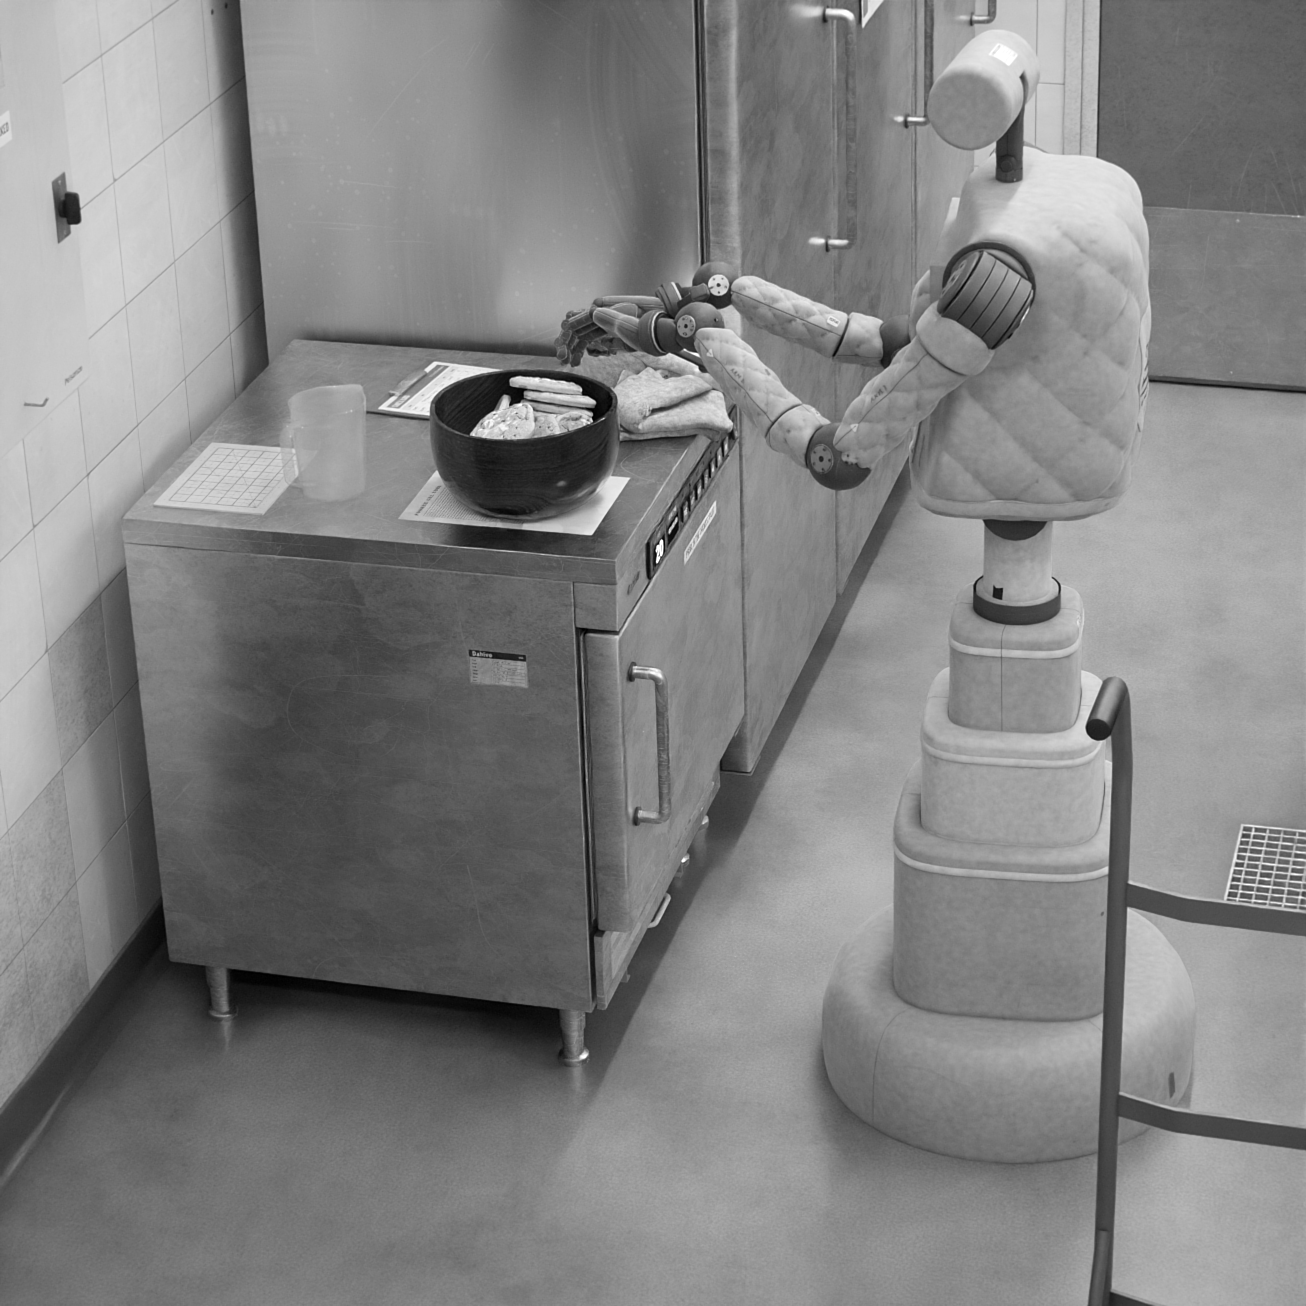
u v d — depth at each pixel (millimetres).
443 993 5296
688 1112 5213
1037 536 4875
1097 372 4581
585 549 4917
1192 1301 4753
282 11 5475
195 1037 5441
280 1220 4991
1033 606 4904
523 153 5476
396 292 5645
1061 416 4611
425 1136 5176
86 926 5365
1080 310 4544
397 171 5548
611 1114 5215
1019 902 4993
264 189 5624
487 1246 4921
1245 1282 4787
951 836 5014
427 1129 5192
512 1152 5131
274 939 5336
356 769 5155
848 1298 4786
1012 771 4943
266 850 5264
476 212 5543
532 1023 5451
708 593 5454
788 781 6144
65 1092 5298
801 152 5829
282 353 5647
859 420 4616
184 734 5209
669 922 5718
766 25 5491
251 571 5049
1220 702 6367
